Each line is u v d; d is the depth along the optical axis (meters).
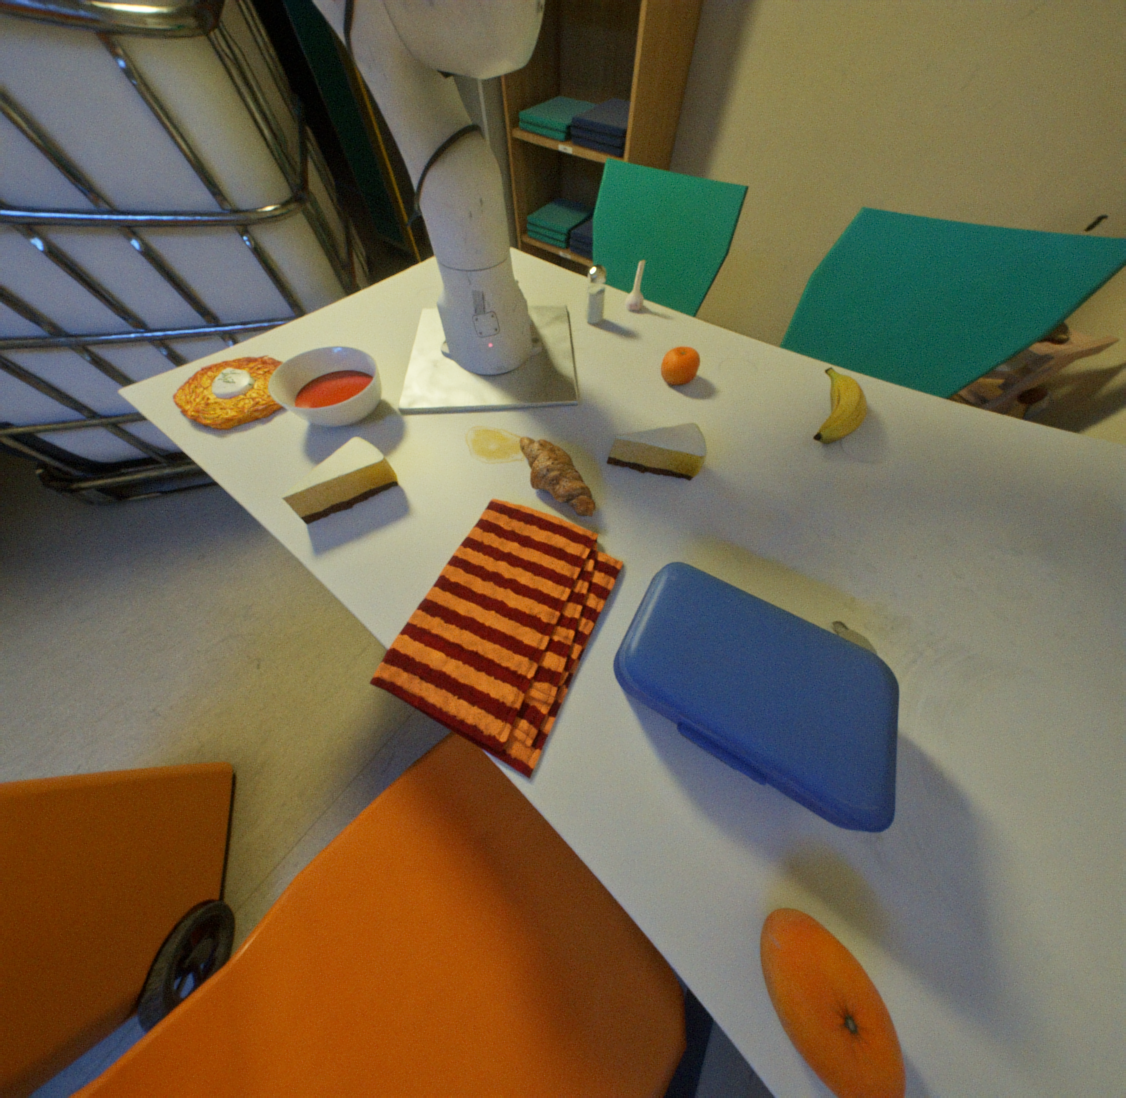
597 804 0.299
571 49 1.483
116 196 0.824
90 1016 0.619
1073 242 0.621
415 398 0.555
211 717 1.000
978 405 0.920
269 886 0.830
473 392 0.562
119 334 0.972
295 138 1.165
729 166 1.402
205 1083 0.395
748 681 0.278
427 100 0.386
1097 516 0.440
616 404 0.558
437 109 0.394
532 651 0.348
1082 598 0.391
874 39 1.101
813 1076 0.240
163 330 0.985
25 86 0.725
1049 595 0.392
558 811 0.297
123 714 1.012
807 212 1.354
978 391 0.920
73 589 1.199
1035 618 0.380
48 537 1.298
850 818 0.241
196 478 1.431
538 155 1.640
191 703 1.019
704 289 0.937
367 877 0.489
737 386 0.576
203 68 0.765
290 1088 0.412
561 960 0.450
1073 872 0.288
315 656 1.074
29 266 0.879
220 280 0.954
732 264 1.583
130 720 1.004
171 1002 0.687
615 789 0.304
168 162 0.803
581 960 0.449
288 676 1.047
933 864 0.285
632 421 0.538
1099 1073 0.249
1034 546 0.421
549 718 0.328
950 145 1.126
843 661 0.285
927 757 0.318
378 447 0.513
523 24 0.315
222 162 0.821
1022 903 0.278
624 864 0.281
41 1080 0.586
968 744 0.324
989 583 0.399
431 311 0.684
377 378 0.505
